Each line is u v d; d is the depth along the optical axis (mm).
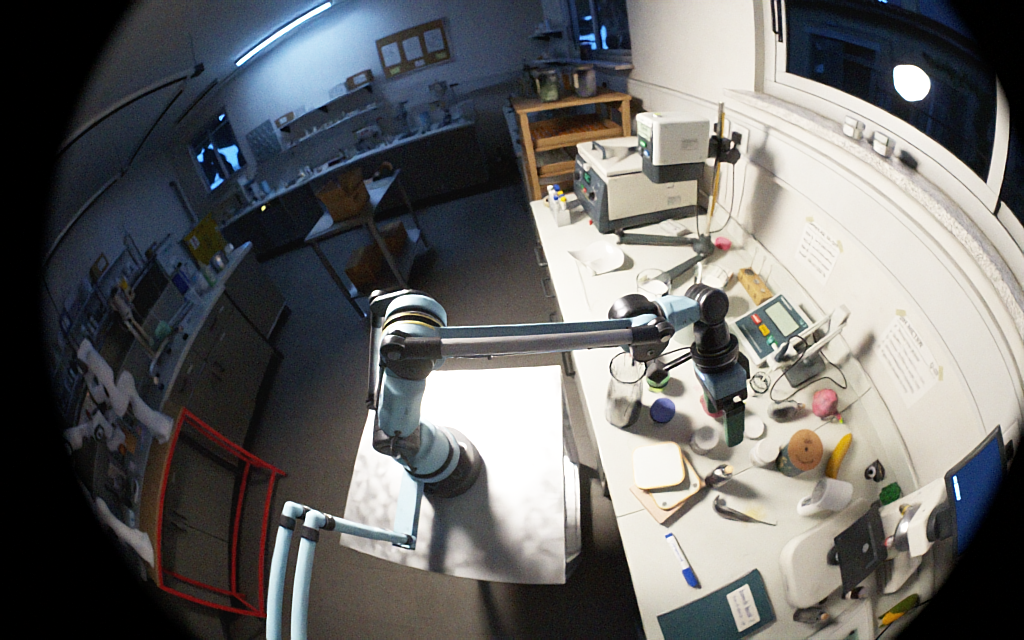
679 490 481
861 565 147
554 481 534
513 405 674
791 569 263
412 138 3204
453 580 962
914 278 311
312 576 863
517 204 3357
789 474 435
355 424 1653
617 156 1072
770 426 542
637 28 1214
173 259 2520
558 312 1419
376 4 2405
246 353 1727
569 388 1691
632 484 534
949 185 190
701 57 879
